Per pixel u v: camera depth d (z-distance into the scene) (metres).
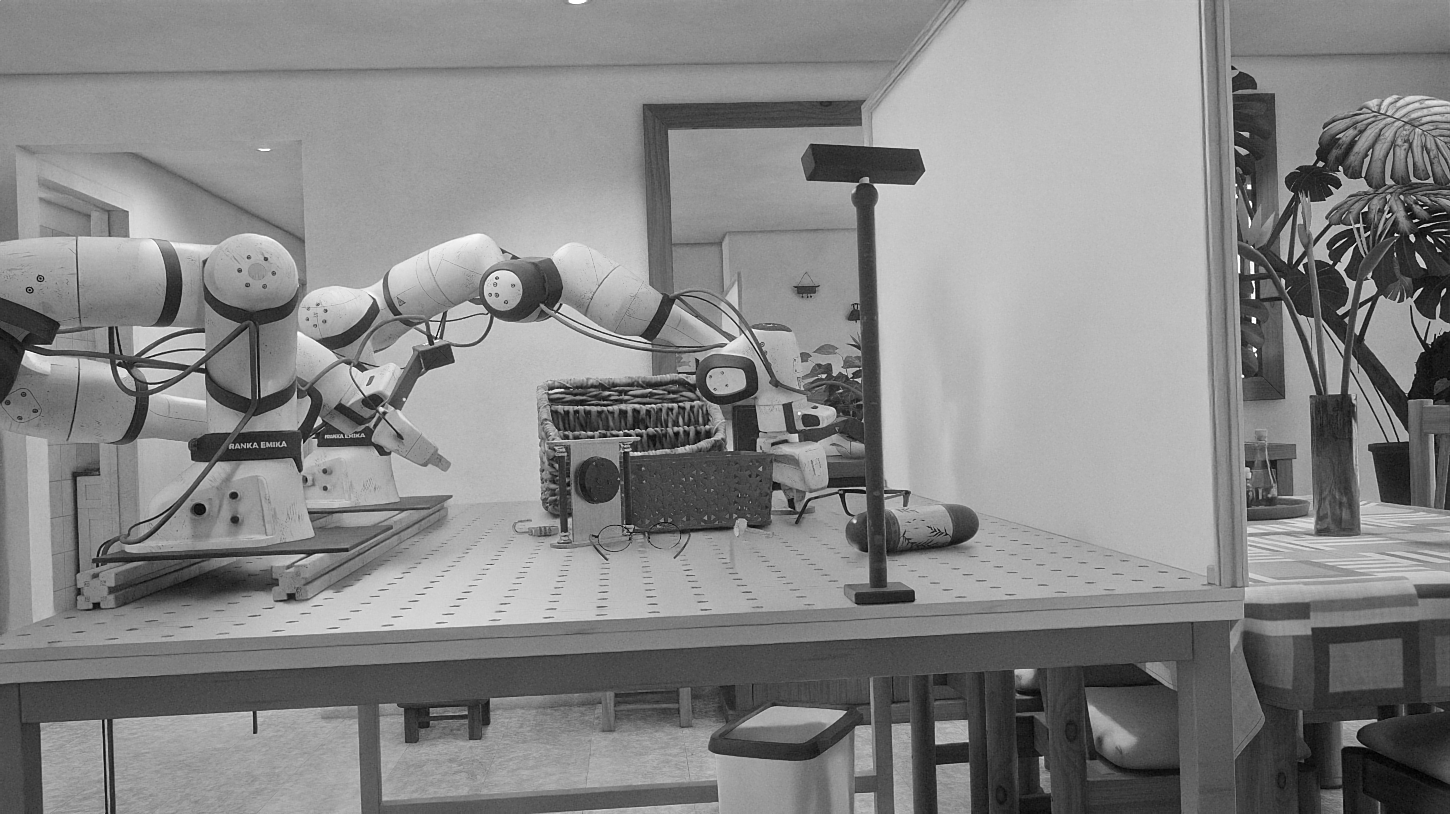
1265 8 4.175
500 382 4.562
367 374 1.827
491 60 4.463
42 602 4.517
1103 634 1.230
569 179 4.581
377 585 1.474
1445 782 1.946
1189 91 1.309
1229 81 1.231
